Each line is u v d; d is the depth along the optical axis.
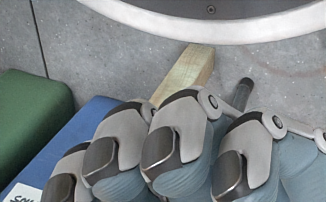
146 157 0.086
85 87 0.900
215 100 0.100
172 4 0.407
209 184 0.128
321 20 0.368
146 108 0.107
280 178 0.110
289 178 0.106
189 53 0.713
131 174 0.094
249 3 0.380
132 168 0.095
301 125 0.101
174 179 0.084
